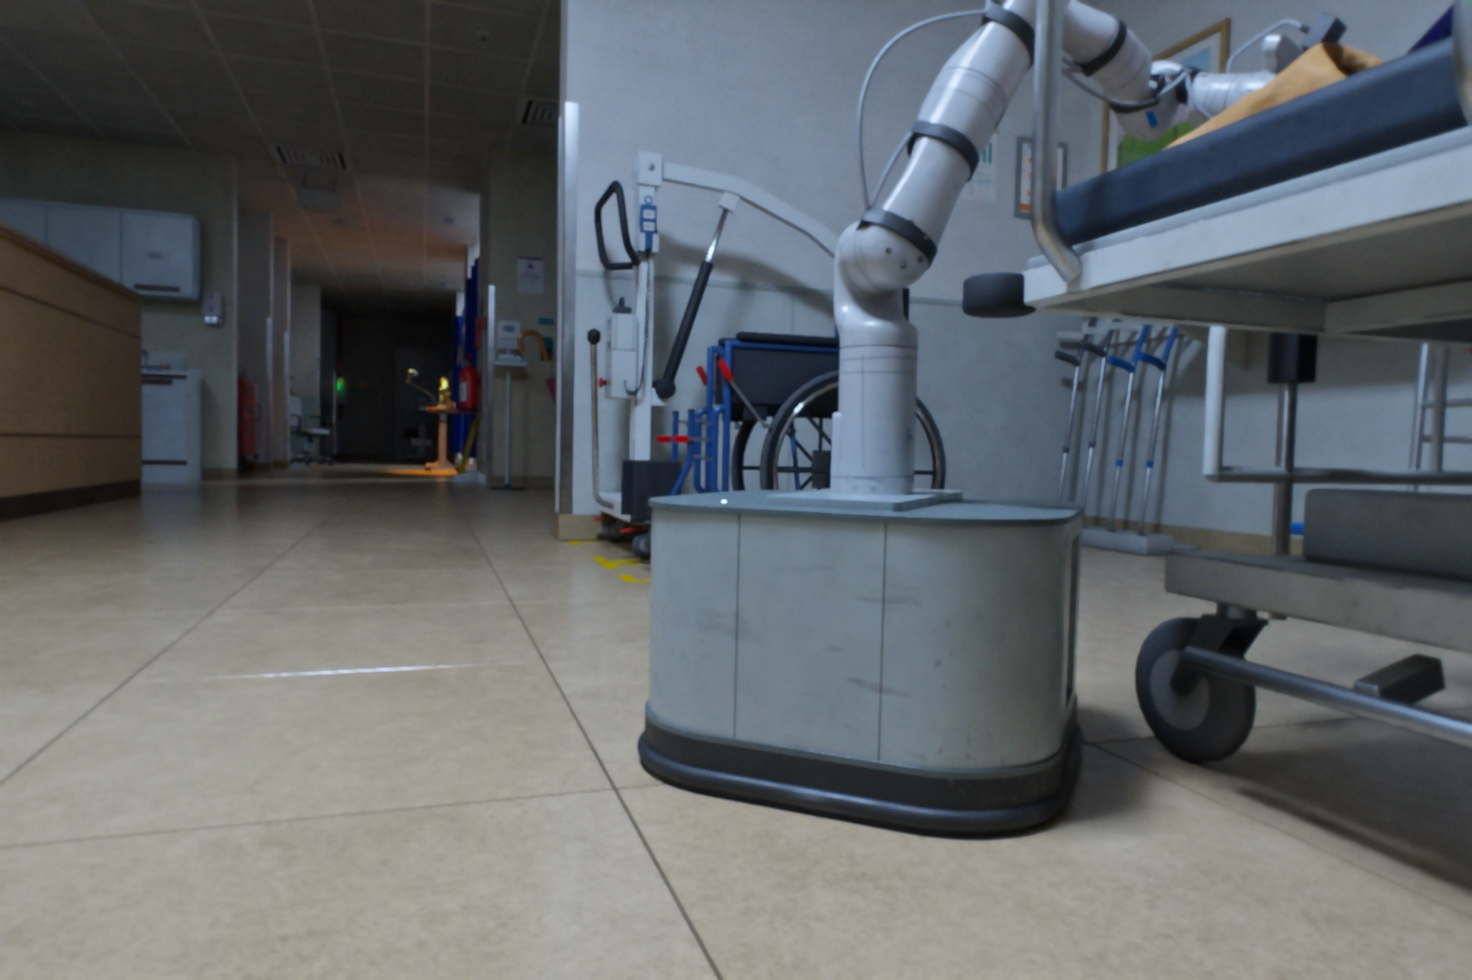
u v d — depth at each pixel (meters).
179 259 7.420
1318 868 0.829
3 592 2.100
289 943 0.667
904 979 0.639
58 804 0.907
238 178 8.500
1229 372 3.431
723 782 0.956
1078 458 4.217
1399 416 2.833
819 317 3.799
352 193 8.927
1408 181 0.616
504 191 7.461
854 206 3.823
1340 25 1.179
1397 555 0.926
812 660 0.924
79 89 6.393
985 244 4.026
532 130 7.017
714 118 3.618
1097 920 0.727
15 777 0.976
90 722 1.168
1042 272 0.980
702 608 0.972
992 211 4.029
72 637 1.652
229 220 7.826
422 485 7.693
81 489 4.607
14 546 2.950
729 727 0.963
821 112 3.757
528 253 7.545
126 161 7.572
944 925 0.714
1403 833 0.912
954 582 0.872
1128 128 1.361
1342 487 3.006
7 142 7.313
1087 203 0.944
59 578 2.321
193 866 0.783
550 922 0.705
